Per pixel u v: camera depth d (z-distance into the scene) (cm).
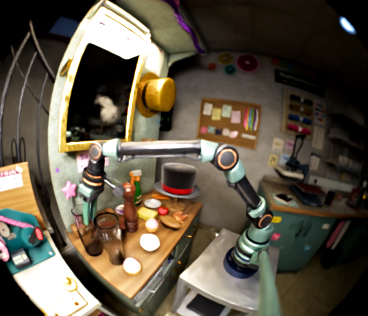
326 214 60.1
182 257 73.0
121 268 31.2
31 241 11.7
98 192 30.4
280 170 109.0
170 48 69.2
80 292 12.3
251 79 126.0
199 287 32.7
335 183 93.7
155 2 25.9
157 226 55.7
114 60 35.8
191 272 39.9
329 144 97.0
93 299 12.5
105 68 34.0
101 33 24.4
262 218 33.5
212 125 152.0
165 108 69.5
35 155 64.4
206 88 148.1
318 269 61.9
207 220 172.6
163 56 72.8
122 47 35.9
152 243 42.5
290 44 71.3
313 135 106.5
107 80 37.0
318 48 49.1
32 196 21.7
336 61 43.5
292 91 107.7
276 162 130.2
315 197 84.1
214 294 29.3
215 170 159.2
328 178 101.3
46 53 37.8
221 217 164.3
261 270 15.8
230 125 144.2
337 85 72.7
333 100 83.0
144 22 40.2
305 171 100.4
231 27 81.5
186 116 163.2
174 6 28.9
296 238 74.3
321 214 62.5
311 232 67.9
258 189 139.2
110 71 36.5
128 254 38.6
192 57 146.8
